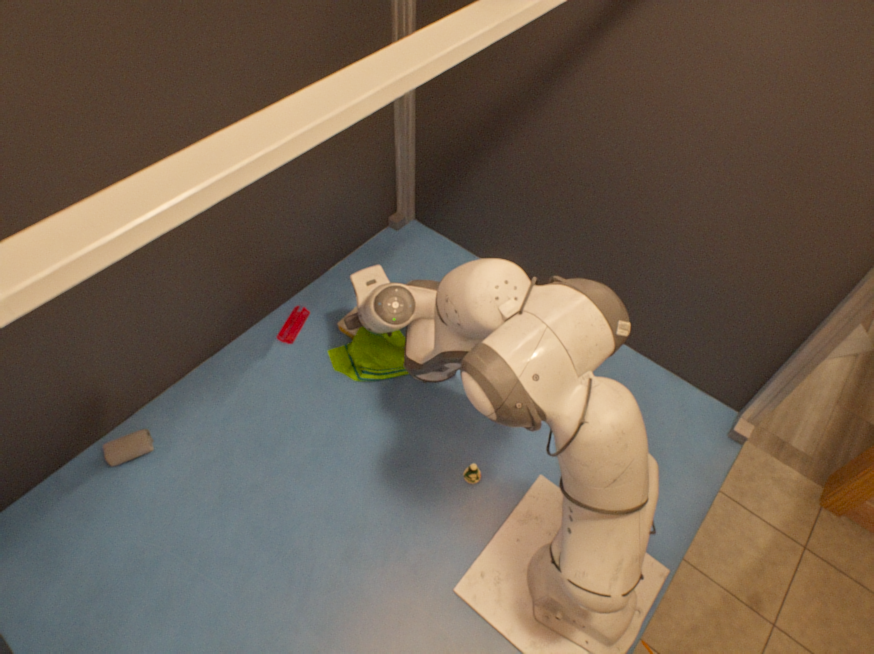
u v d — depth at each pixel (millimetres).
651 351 1422
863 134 855
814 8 804
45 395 1085
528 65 1162
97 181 944
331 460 1242
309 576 1092
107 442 1250
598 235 1310
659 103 1031
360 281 1088
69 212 292
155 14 877
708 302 1221
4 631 1016
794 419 2202
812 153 916
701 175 1061
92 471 1208
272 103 1141
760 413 1259
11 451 1092
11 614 1034
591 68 1076
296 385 1359
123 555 1104
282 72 1120
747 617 1753
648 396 1374
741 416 1301
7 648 994
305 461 1239
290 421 1298
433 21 1252
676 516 1191
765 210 1021
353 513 1171
